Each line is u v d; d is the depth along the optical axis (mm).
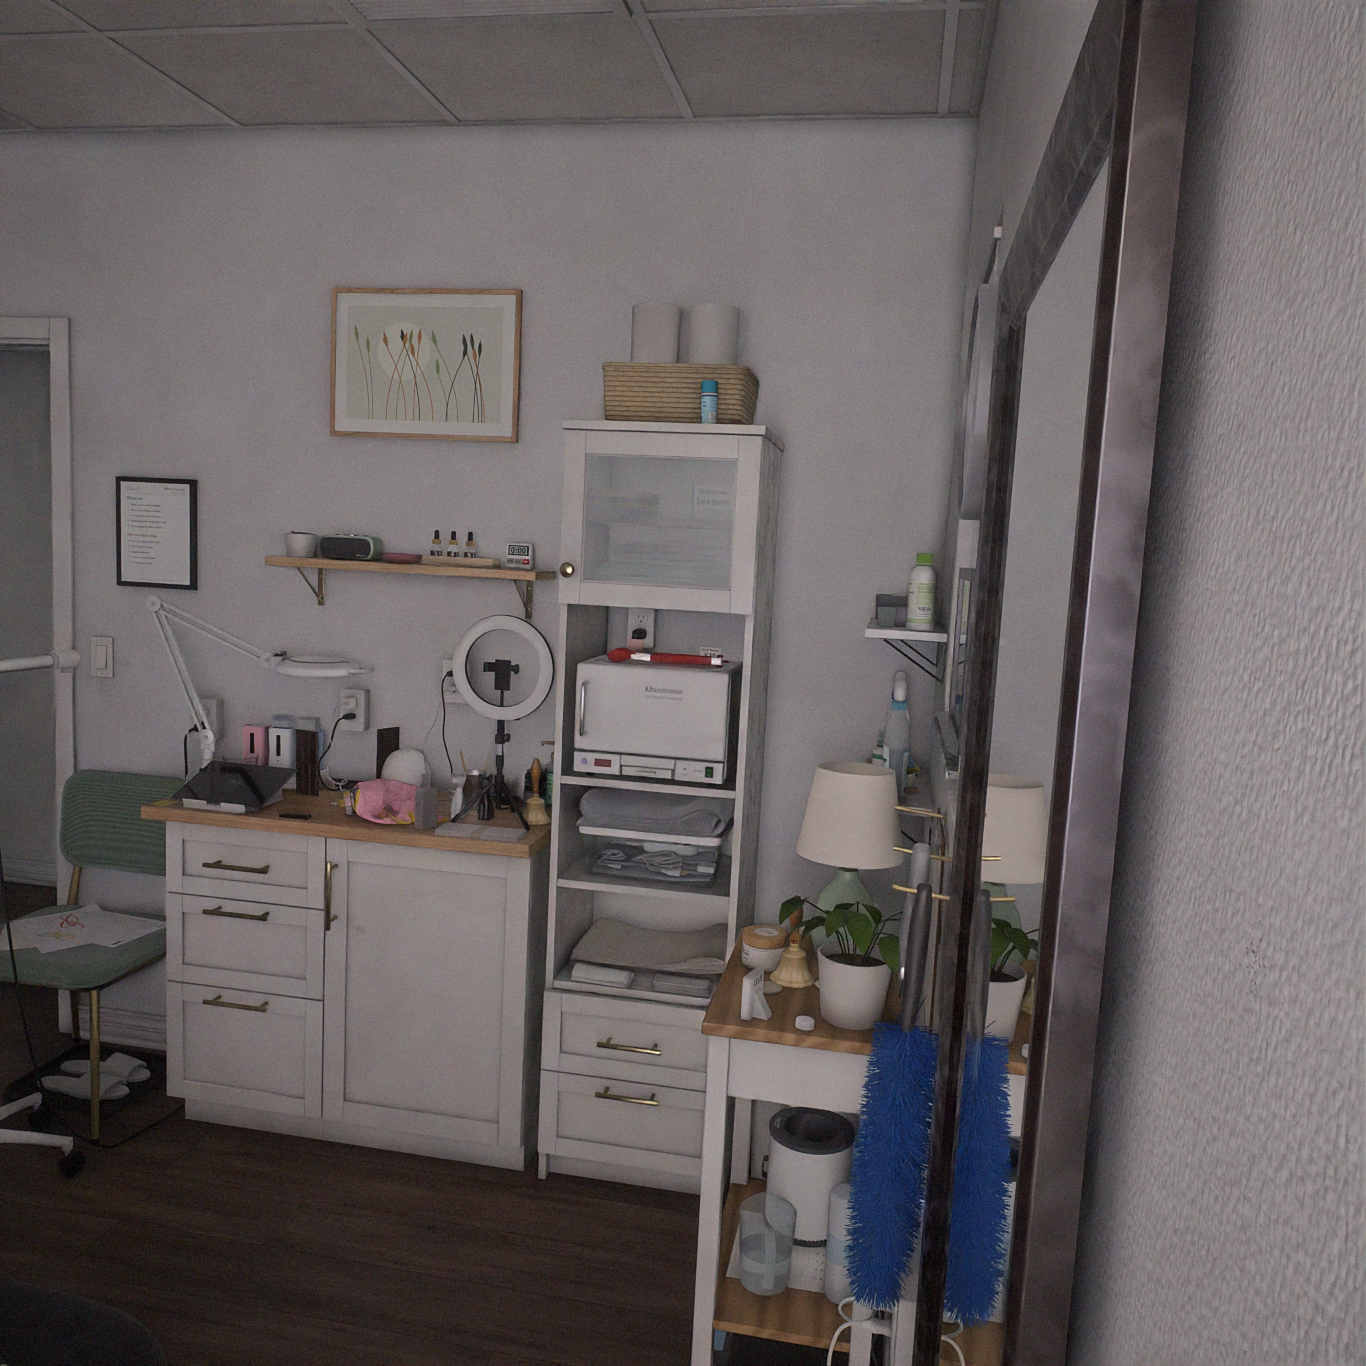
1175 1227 386
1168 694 450
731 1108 2782
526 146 2881
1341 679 278
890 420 2787
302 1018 2793
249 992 2804
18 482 4605
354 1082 2785
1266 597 339
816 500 2840
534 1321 2253
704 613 2923
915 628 2355
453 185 2926
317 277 3021
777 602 2885
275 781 2836
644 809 2693
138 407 3157
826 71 2477
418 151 2934
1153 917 448
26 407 4562
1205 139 455
